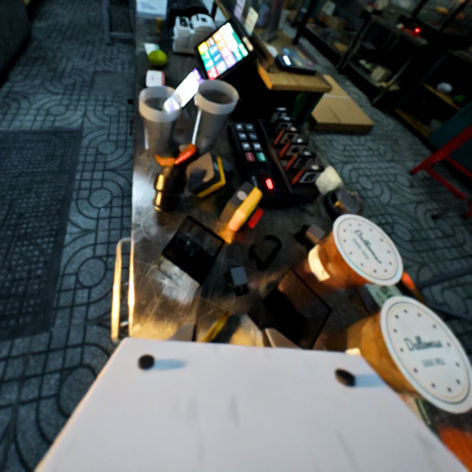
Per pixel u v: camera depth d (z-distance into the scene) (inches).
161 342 3.90
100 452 2.19
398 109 108.05
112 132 72.80
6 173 57.41
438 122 98.57
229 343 14.66
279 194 21.78
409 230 66.86
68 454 2.17
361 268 12.92
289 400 2.83
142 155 23.51
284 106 34.02
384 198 73.56
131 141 71.63
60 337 39.53
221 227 19.77
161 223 19.12
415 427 2.53
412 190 78.15
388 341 10.78
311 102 29.51
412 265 59.63
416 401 14.27
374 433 2.45
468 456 13.09
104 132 72.23
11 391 34.71
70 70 90.79
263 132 26.38
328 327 16.16
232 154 25.74
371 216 67.92
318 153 28.30
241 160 24.11
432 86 97.65
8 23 81.03
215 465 2.11
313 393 2.94
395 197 74.65
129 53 107.25
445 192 80.25
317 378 3.20
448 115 102.86
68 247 48.97
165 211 18.98
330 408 2.73
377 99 110.45
